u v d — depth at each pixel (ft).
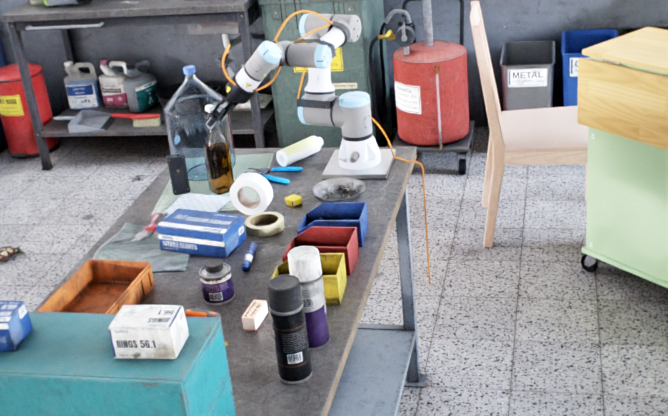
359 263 7.632
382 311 12.247
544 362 10.912
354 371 9.875
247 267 7.652
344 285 7.272
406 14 15.851
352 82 16.076
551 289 12.341
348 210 8.132
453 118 15.676
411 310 10.362
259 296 7.307
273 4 15.772
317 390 6.142
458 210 14.709
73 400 5.204
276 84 16.377
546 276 12.652
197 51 18.377
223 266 7.284
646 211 11.447
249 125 16.909
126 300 7.152
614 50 11.260
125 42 18.609
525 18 16.814
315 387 6.174
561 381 10.560
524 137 13.130
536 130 13.323
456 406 10.336
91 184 17.092
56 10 16.533
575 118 13.598
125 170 17.552
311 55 8.413
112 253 8.208
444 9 17.041
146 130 17.190
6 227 15.744
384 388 9.560
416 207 14.948
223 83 18.555
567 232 13.717
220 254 7.925
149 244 8.301
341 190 8.865
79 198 16.562
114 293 7.534
